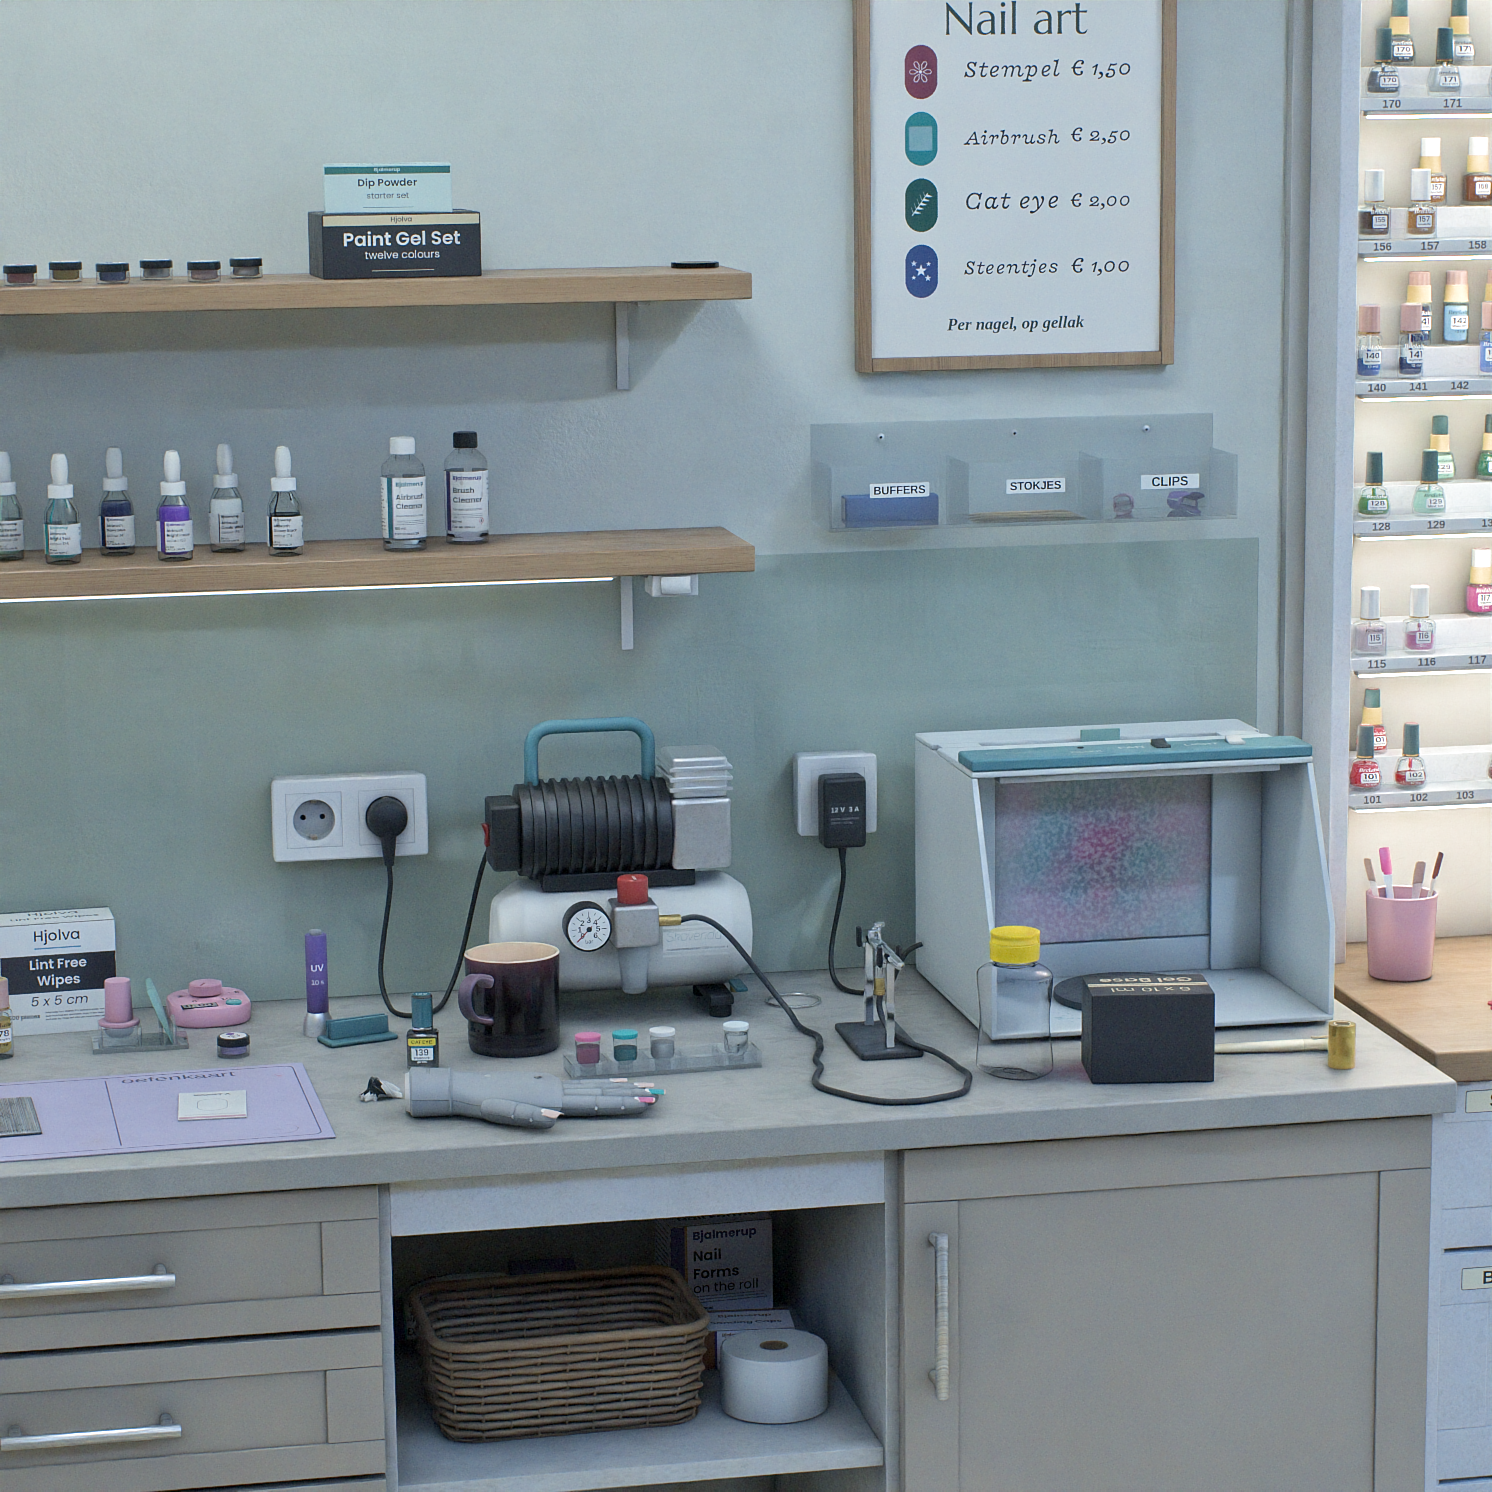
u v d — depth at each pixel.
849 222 3.749
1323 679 3.839
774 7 3.698
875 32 3.709
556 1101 3.311
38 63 3.573
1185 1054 3.412
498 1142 3.250
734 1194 3.340
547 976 3.527
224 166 3.622
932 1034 3.600
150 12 3.584
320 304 3.493
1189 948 3.797
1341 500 3.784
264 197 3.634
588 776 3.676
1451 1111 3.416
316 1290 3.260
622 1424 3.458
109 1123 3.315
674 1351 3.454
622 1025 3.648
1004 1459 3.411
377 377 3.685
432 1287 3.578
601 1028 3.637
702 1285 3.751
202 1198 3.224
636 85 3.685
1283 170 3.826
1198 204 3.815
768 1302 3.772
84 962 3.638
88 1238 3.213
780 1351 3.497
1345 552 3.794
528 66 3.662
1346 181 3.728
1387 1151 3.429
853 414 3.783
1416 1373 3.473
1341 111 3.716
